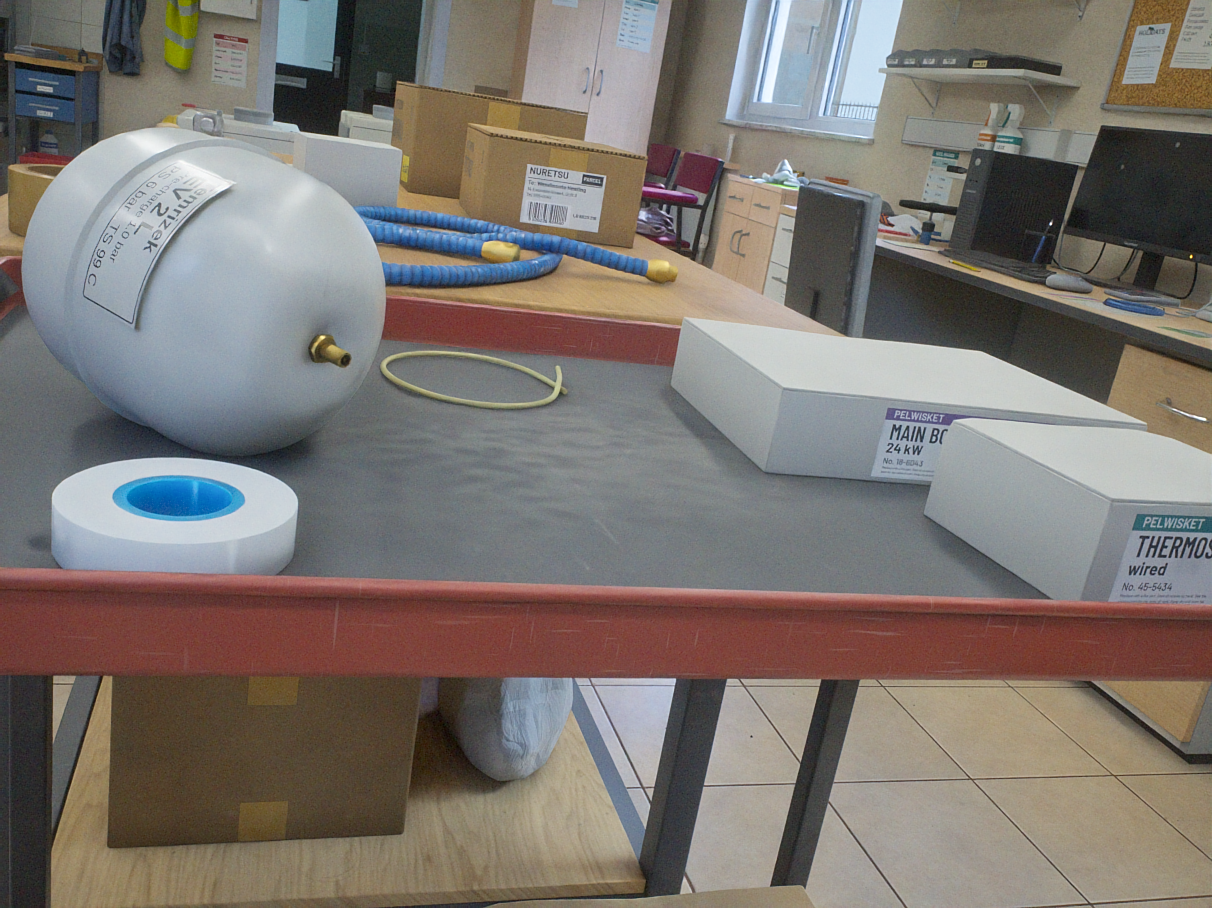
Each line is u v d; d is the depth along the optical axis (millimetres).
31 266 467
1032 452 510
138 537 352
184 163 453
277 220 442
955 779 1839
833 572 475
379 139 2798
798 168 5105
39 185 805
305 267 444
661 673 367
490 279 931
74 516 360
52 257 457
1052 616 402
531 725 1251
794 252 3002
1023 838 1703
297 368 455
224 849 1113
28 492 422
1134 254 3079
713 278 1219
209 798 1099
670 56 6749
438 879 1120
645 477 560
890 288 3270
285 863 1107
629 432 635
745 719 1917
